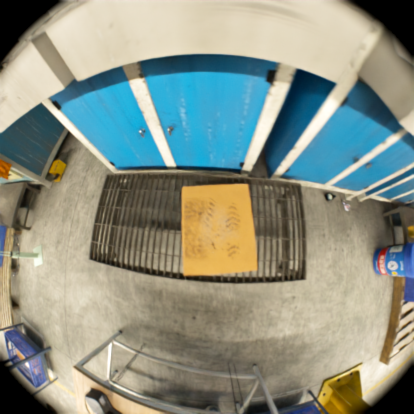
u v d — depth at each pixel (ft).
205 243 2.125
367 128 1.070
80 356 1.957
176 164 2.667
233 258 2.058
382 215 3.006
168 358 2.182
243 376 1.720
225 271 2.007
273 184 2.462
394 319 1.747
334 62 0.304
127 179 2.482
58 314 2.286
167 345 2.289
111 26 0.234
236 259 2.053
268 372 2.001
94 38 0.257
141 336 2.331
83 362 1.067
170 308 2.555
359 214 3.041
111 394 0.807
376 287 2.368
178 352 2.241
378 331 1.885
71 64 0.326
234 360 2.166
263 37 0.310
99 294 2.574
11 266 2.435
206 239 2.141
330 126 1.297
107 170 3.487
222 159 2.433
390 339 1.523
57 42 0.192
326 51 0.276
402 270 1.581
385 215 2.907
